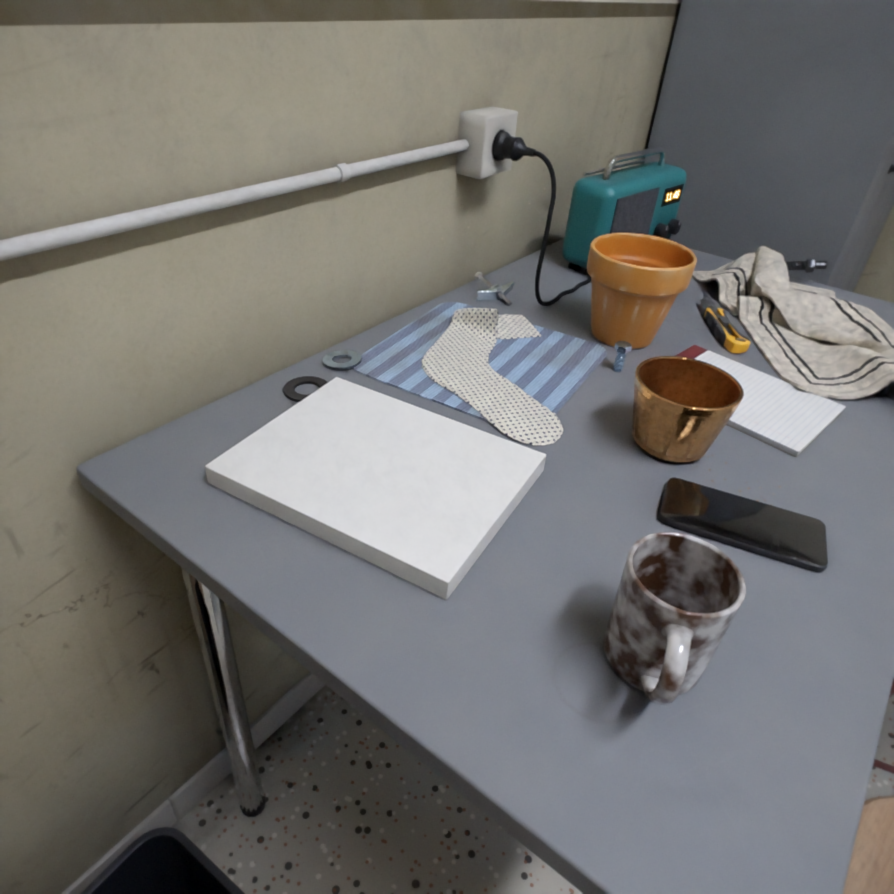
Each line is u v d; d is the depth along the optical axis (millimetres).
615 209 1070
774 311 1024
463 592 550
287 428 689
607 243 936
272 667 1122
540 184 1173
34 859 853
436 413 769
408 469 645
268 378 810
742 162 1355
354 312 913
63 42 509
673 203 1200
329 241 820
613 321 903
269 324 797
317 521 580
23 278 555
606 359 902
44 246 540
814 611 556
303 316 837
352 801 1113
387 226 894
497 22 902
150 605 831
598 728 458
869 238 1746
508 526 619
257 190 683
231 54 620
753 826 410
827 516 658
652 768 437
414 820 1094
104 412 668
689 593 503
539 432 740
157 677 898
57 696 771
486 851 1062
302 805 1103
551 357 892
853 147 1230
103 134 559
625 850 395
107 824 942
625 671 481
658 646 448
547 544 603
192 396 749
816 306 1015
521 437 731
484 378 830
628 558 460
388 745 1196
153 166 605
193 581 742
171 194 630
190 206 630
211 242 686
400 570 554
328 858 1040
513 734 450
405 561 545
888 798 706
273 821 1080
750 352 946
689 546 484
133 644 836
